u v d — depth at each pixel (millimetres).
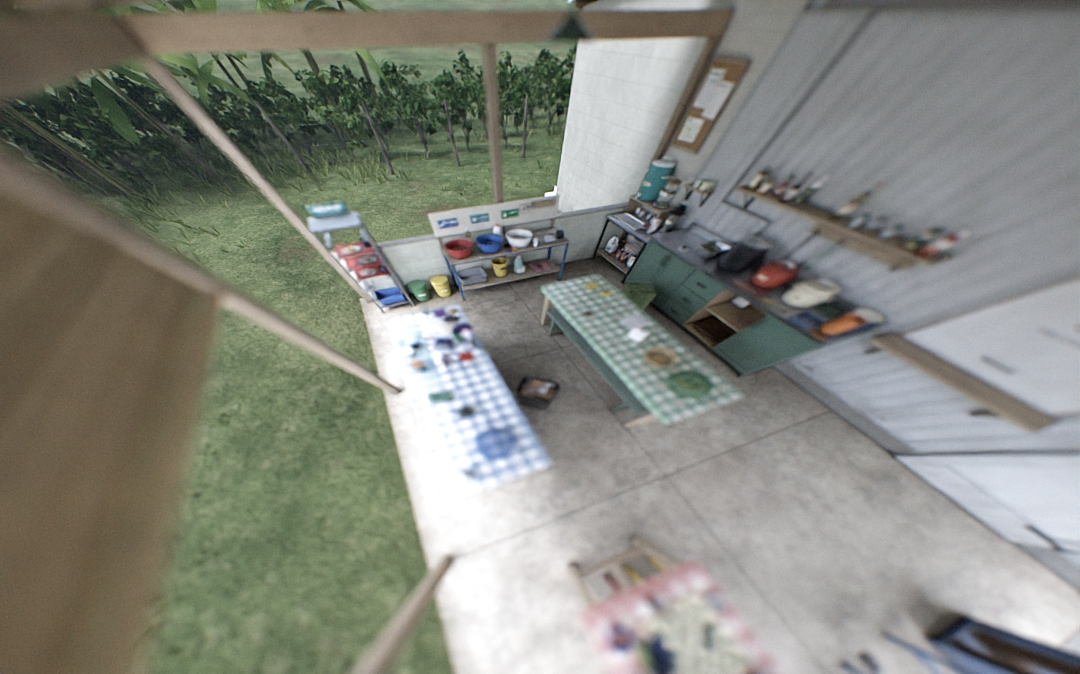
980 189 1456
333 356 1737
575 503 2096
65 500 479
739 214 2514
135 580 506
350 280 3112
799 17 1720
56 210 708
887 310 1961
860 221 1786
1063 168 1260
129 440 600
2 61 714
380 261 2781
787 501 2098
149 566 526
